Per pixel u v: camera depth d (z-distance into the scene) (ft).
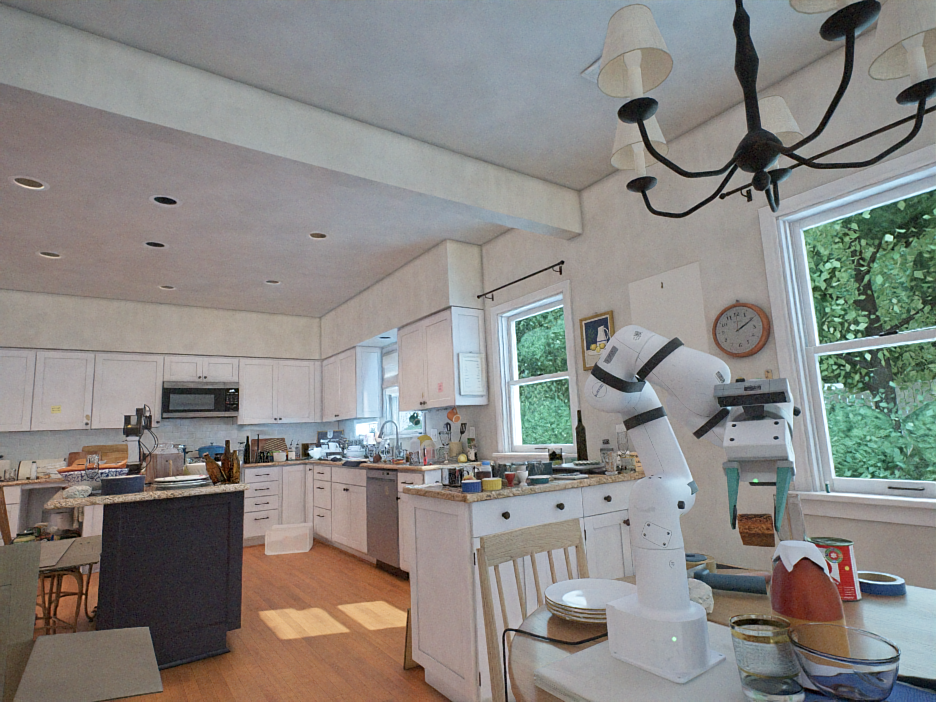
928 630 3.155
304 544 17.826
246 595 13.071
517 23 6.744
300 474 20.131
